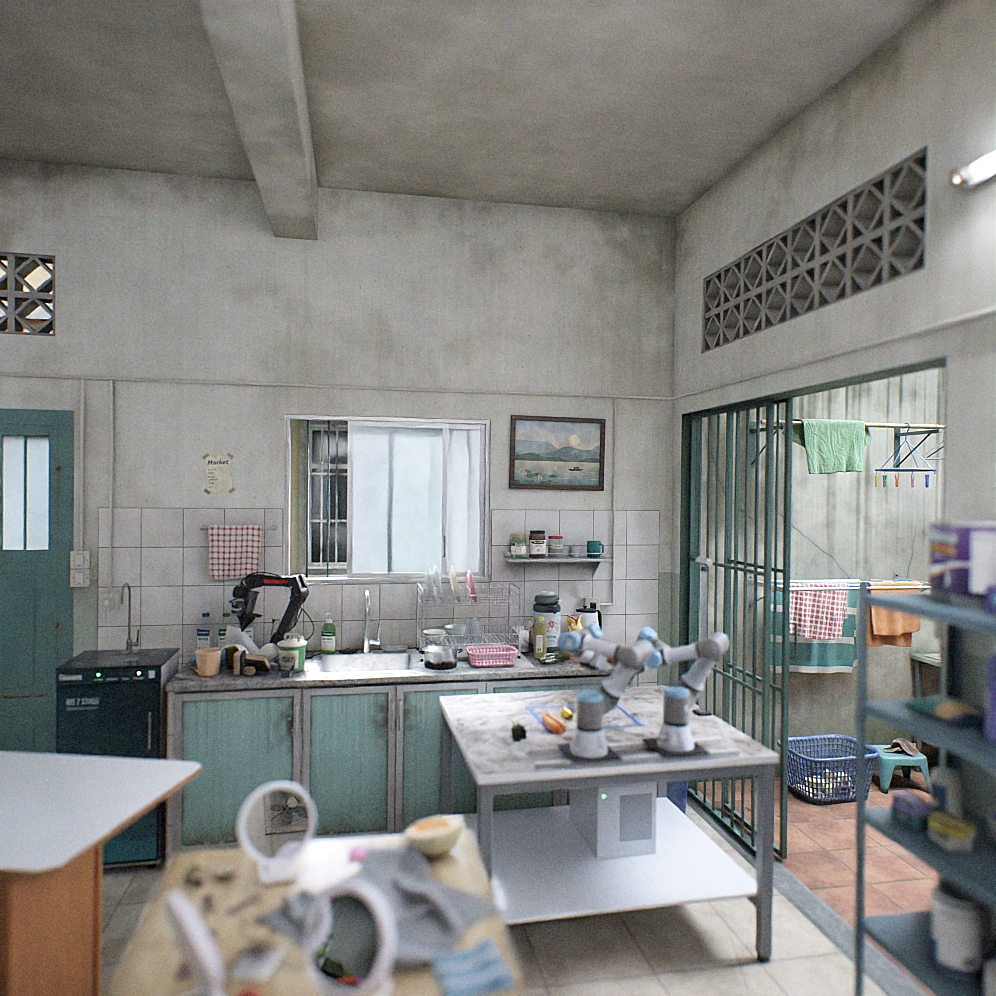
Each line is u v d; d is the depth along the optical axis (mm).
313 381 3990
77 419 3776
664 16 2522
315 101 3099
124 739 3321
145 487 3840
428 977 1501
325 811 3466
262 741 3408
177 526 3864
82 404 3765
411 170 3758
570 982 2638
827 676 4592
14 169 3708
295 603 3656
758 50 2712
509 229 4179
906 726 2050
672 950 2827
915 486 4689
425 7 2487
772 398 3459
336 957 1397
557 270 4234
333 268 4002
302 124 2837
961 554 2005
